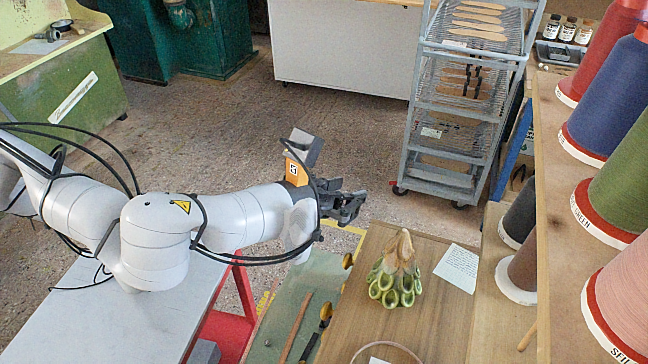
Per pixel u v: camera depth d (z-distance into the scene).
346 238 2.098
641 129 0.226
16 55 2.192
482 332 0.436
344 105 3.123
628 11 0.326
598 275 0.218
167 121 2.977
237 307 1.792
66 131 2.525
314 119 2.973
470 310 0.586
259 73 3.561
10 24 2.276
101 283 1.079
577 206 0.271
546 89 0.416
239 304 1.804
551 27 1.808
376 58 2.885
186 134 2.842
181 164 2.582
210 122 2.958
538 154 0.339
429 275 0.635
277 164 2.572
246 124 2.931
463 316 0.579
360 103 3.145
